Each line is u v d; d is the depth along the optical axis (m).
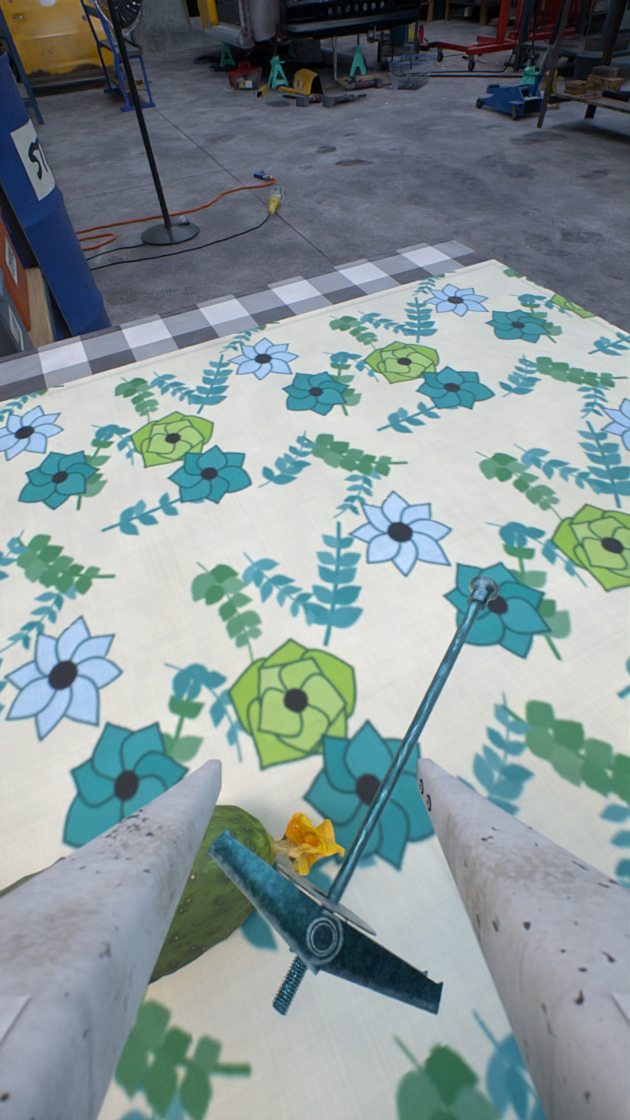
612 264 2.202
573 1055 0.054
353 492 0.323
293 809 0.209
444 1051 0.161
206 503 0.325
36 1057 0.051
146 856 0.088
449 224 2.589
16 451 0.370
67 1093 0.053
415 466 0.335
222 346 0.447
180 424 0.379
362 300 0.487
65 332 1.403
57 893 0.076
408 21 4.569
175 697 0.243
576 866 0.083
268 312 0.484
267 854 0.176
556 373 0.393
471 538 0.294
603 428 0.349
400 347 0.430
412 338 0.438
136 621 0.271
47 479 0.348
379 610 0.267
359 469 0.337
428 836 0.200
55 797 0.217
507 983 0.072
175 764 0.223
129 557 0.300
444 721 0.228
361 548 0.294
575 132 3.545
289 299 0.499
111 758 0.226
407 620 0.262
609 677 0.237
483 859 0.087
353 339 0.442
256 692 0.242
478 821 0.100
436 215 2.678
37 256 1.308
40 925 0.069
